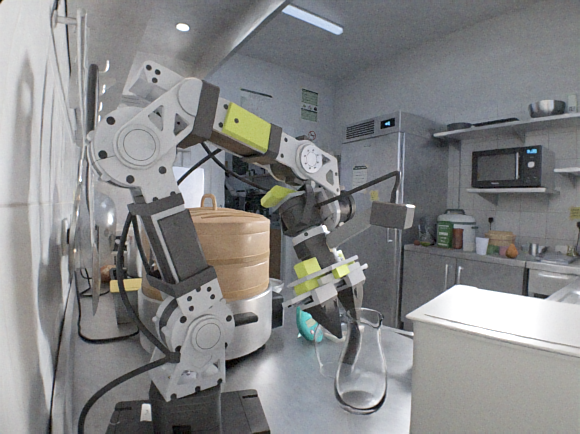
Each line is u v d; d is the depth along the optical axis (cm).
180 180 50.7
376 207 41.2
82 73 51.1
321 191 51.4
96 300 38.7
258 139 40.2
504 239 223.3
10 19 16.4
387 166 254.9
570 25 194.6
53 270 49.2
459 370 33.2
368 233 272.6
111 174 29.8
